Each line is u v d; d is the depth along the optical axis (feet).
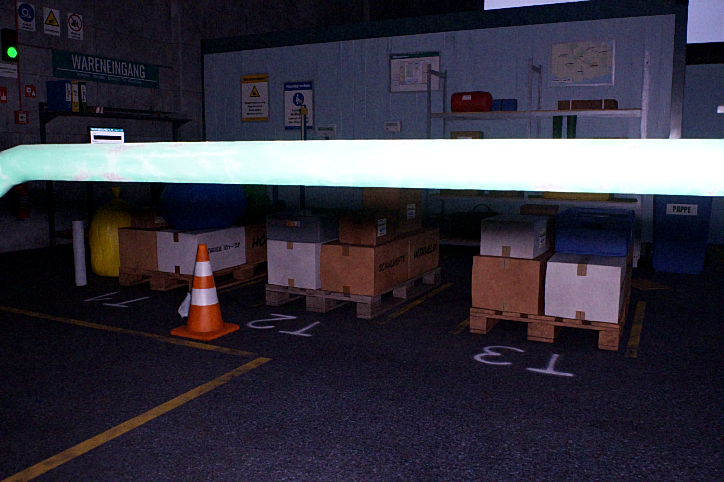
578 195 18.621
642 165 0.899
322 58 25.183
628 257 12.435
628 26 19.933
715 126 22.517
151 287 15.194
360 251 12.475
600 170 0.922
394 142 1.066
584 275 10.549
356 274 12.571
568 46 20.830
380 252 12.626
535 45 21.360
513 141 0.989
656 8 19.494
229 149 1.183
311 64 25.447
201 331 11.296
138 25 25.212
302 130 24.226
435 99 23.242
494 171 0.984
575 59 20.782
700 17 54.572
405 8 49.311
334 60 24.948
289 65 25.927
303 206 24.580
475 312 11.486
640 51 19.885
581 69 20.736
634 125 20.251
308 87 25.591
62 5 21.976
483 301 11.441
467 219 20.599
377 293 12.623
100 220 16.294
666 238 17.359
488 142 1.003
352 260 12.573
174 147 1.240
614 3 20.036
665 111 19.776
